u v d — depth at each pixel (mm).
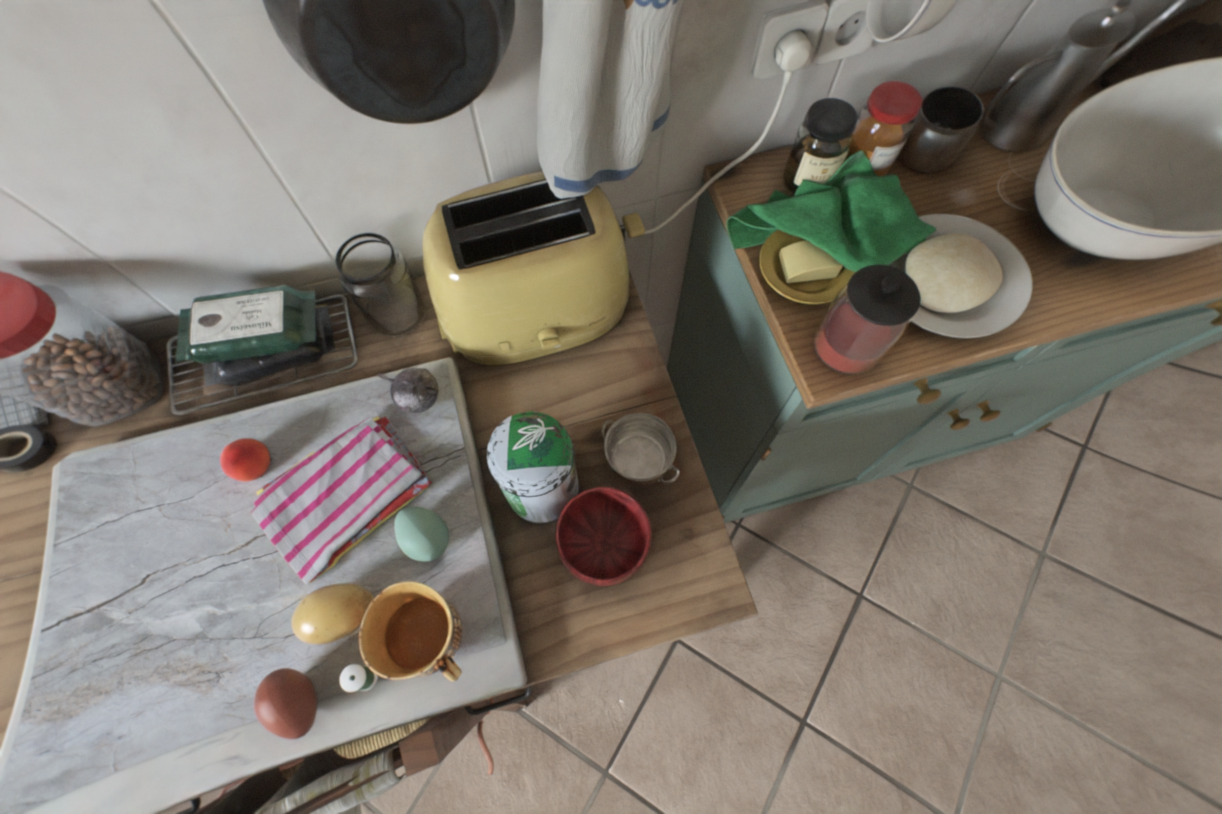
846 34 825
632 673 1493
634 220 863
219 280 906
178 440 866
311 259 917
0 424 907
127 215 776
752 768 1413
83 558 809
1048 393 1259
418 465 831
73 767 725
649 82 698
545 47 656
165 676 753
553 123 715
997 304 843
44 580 804
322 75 627
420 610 760
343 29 592
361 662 751
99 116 674
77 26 612
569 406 905
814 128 837
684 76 812
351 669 707
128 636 771
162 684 749
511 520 844
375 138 767
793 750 1425
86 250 809
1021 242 894
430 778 1424
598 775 1415
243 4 611
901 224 865
